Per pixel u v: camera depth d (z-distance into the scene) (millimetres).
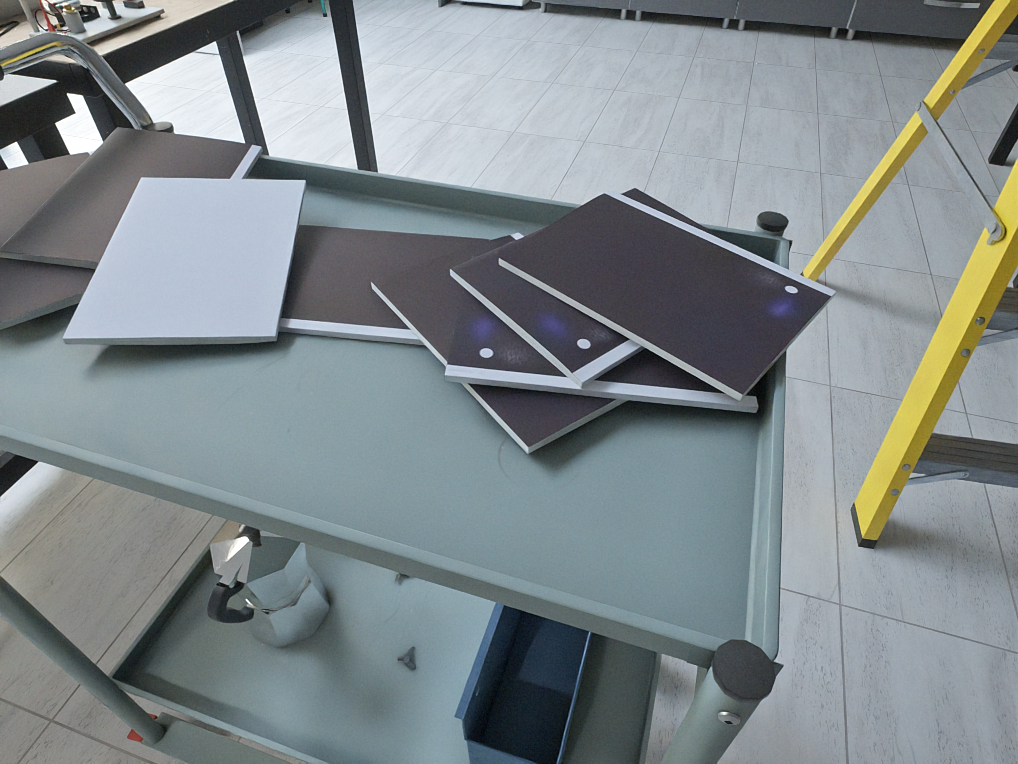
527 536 374
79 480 1404
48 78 1007
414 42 3625
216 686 856
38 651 1132
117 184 610
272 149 2615
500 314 477
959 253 2054
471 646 895
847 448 1468
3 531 1310
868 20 3479
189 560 1262
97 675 786
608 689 853
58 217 570
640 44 3597
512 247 531
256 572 777
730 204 2284
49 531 1310
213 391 461
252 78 3209
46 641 704
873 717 1053
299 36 3707
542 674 865
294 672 870
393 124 2796
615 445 424
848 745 1023
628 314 465
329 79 3198
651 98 3013
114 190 603
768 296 482
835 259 2030
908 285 1928
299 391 461
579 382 435
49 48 643
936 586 1221
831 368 1663
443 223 630
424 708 836
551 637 901
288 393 460
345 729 818
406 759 793
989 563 1256
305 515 355
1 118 906
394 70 3292
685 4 3708
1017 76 3223
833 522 1324
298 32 3763
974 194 1100
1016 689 1085
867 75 3234
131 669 872
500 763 720
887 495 1223
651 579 354
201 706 838
